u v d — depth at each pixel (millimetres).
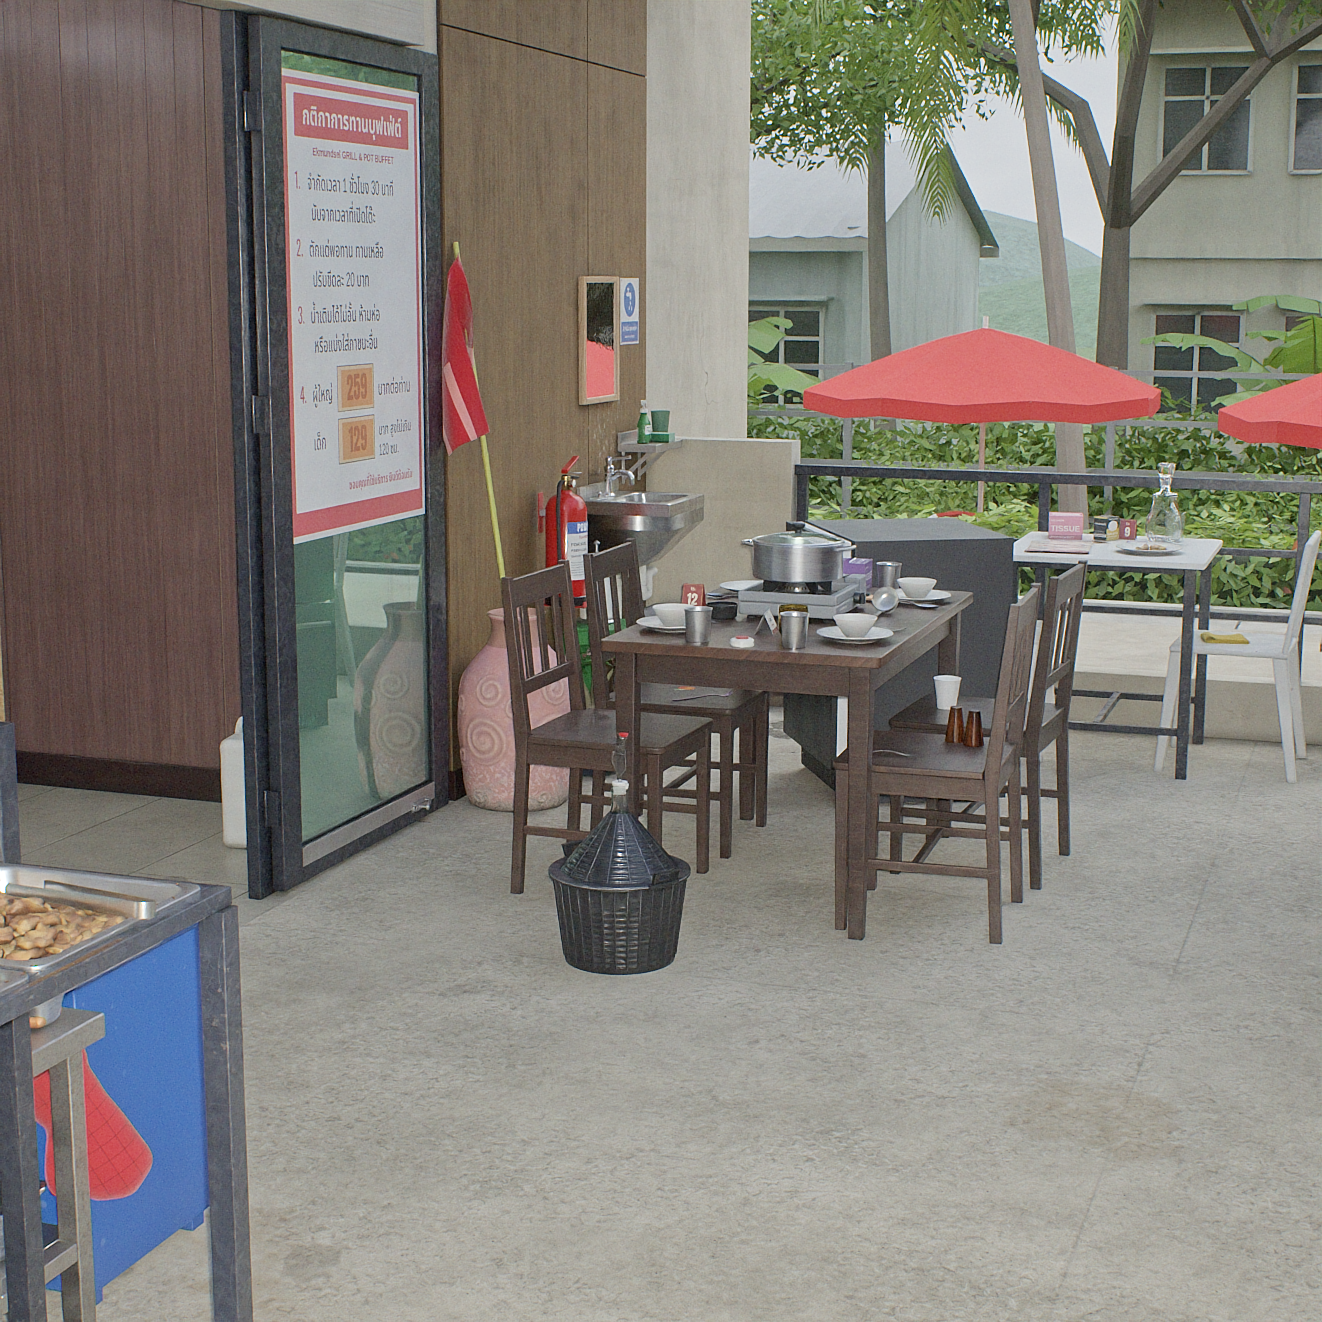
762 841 6453
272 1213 3876
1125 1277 3638
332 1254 3715
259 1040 4756
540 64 7228
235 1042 2741
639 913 5170
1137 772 7369
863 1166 4094
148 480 6794
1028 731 5886
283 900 5824
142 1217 3621
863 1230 3818
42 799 6929
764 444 8307
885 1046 4736
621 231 8058
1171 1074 4571
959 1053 4694
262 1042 4743
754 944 5457
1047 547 7442
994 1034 4812
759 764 6584
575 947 5241
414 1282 3613
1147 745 7795
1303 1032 4827
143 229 6648
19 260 6816
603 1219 3860
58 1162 3291
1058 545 7500
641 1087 4491
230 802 6297
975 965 5296
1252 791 7100
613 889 5134
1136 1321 3484
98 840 6431
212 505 6733
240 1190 2776
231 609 6774
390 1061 4633
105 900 2570
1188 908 5779
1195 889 5959
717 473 8390
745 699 6312
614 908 5156
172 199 6598
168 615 6855
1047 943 5472
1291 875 6100
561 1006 4988
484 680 6724
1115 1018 4918
